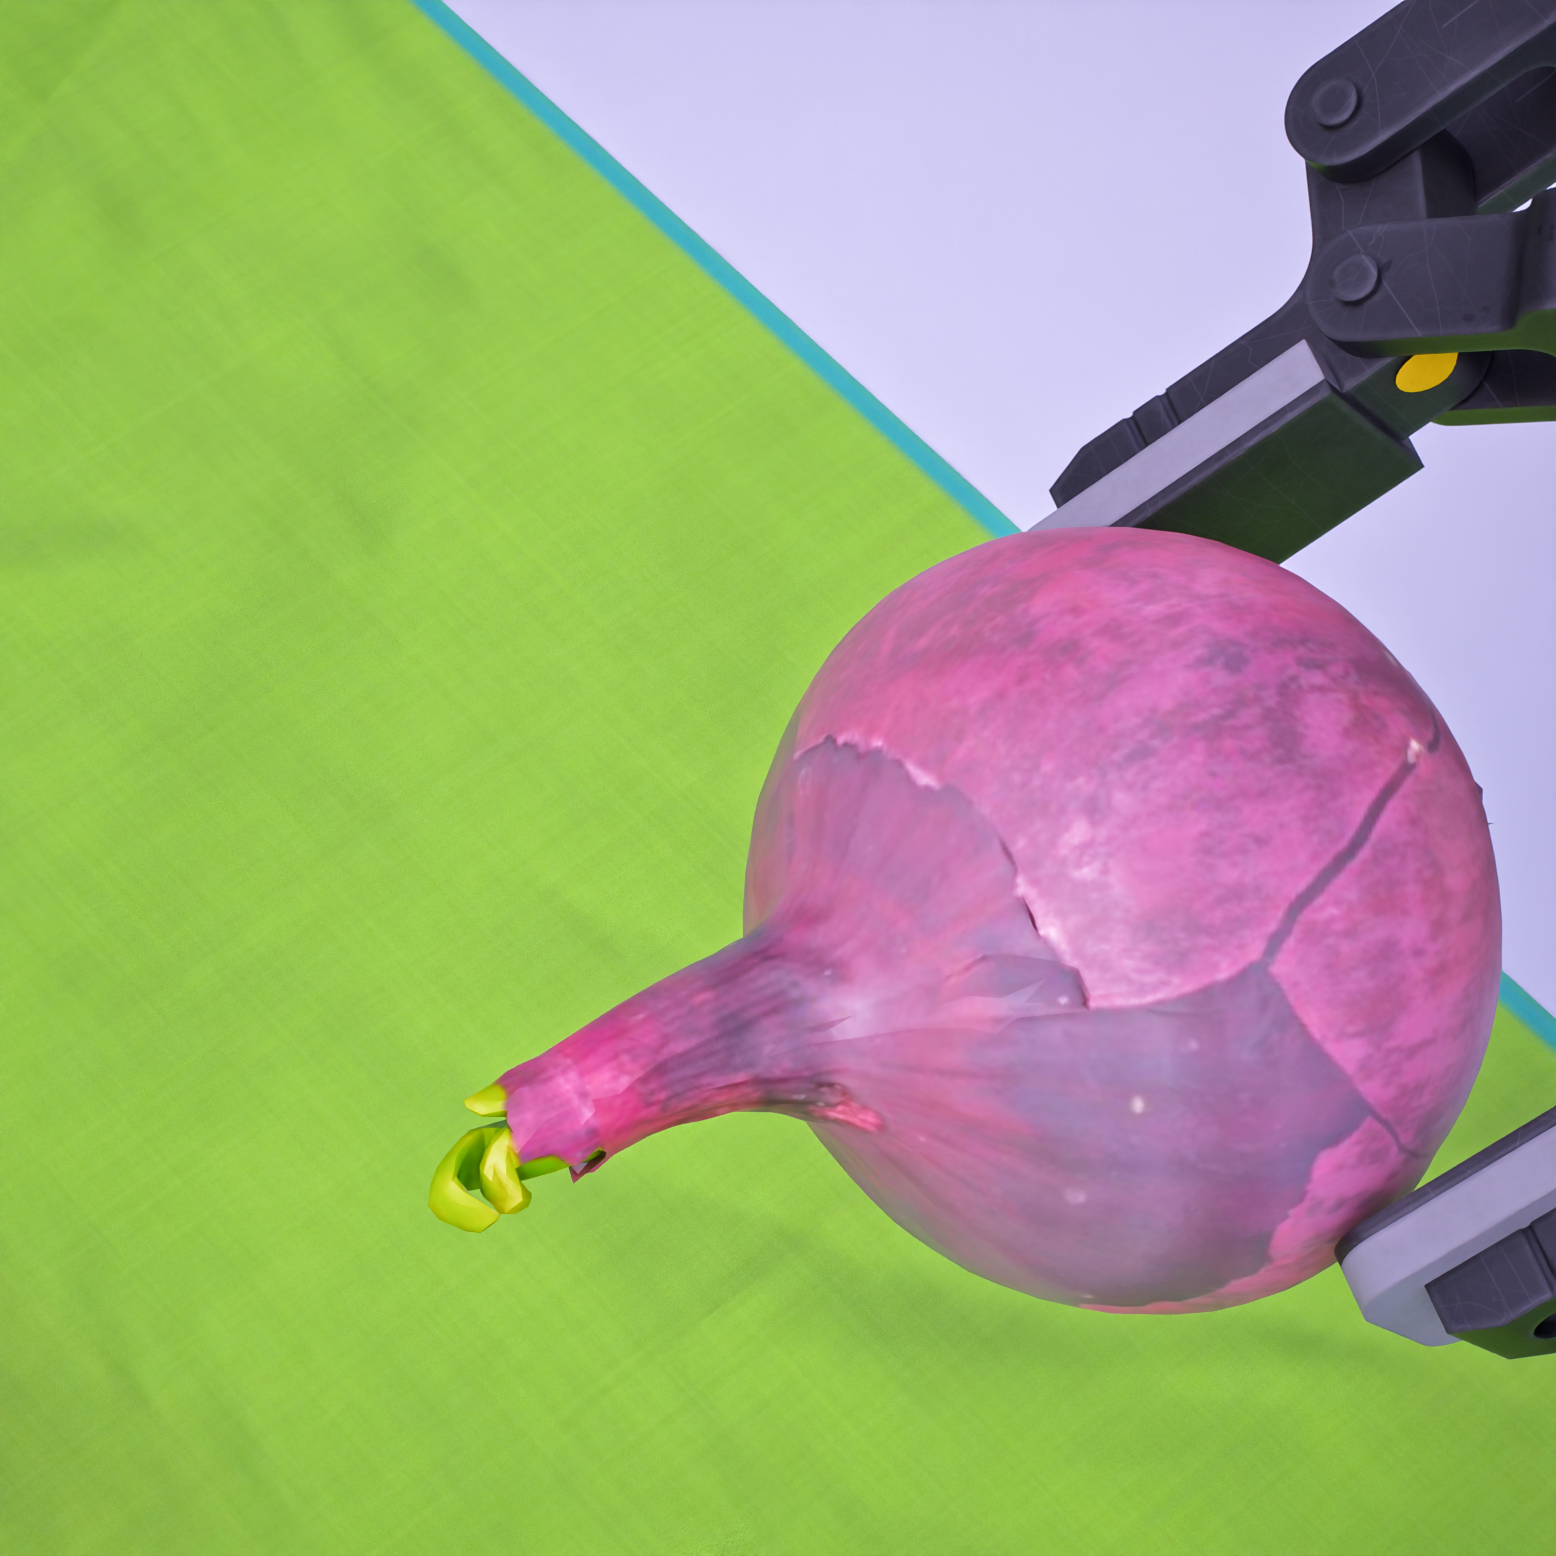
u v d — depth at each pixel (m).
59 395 0.696
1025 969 0.373
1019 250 0.728
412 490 0.690
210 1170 0.621
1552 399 0.417
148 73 0.735
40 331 0.703
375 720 0.665
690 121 0.739
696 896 0.652
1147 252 0.729
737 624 0.680
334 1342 0.607
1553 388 0.418
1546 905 0.662
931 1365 0.611
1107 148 0.742
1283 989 0.372
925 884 0.377
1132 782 0.372
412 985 0.640
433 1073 0.632
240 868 0.649
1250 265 0.729
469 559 0.683
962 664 0.383
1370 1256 0.382
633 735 0.667
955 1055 0.376
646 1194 0.623
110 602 0.674
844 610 0.683
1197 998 0.370
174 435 0.693
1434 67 0.412
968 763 0.377
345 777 0.659
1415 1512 0.604
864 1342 0.613
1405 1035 0.378
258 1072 0.630
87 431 0.692
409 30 0.745
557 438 0.698
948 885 0.376
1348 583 0.694
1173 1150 0.375
